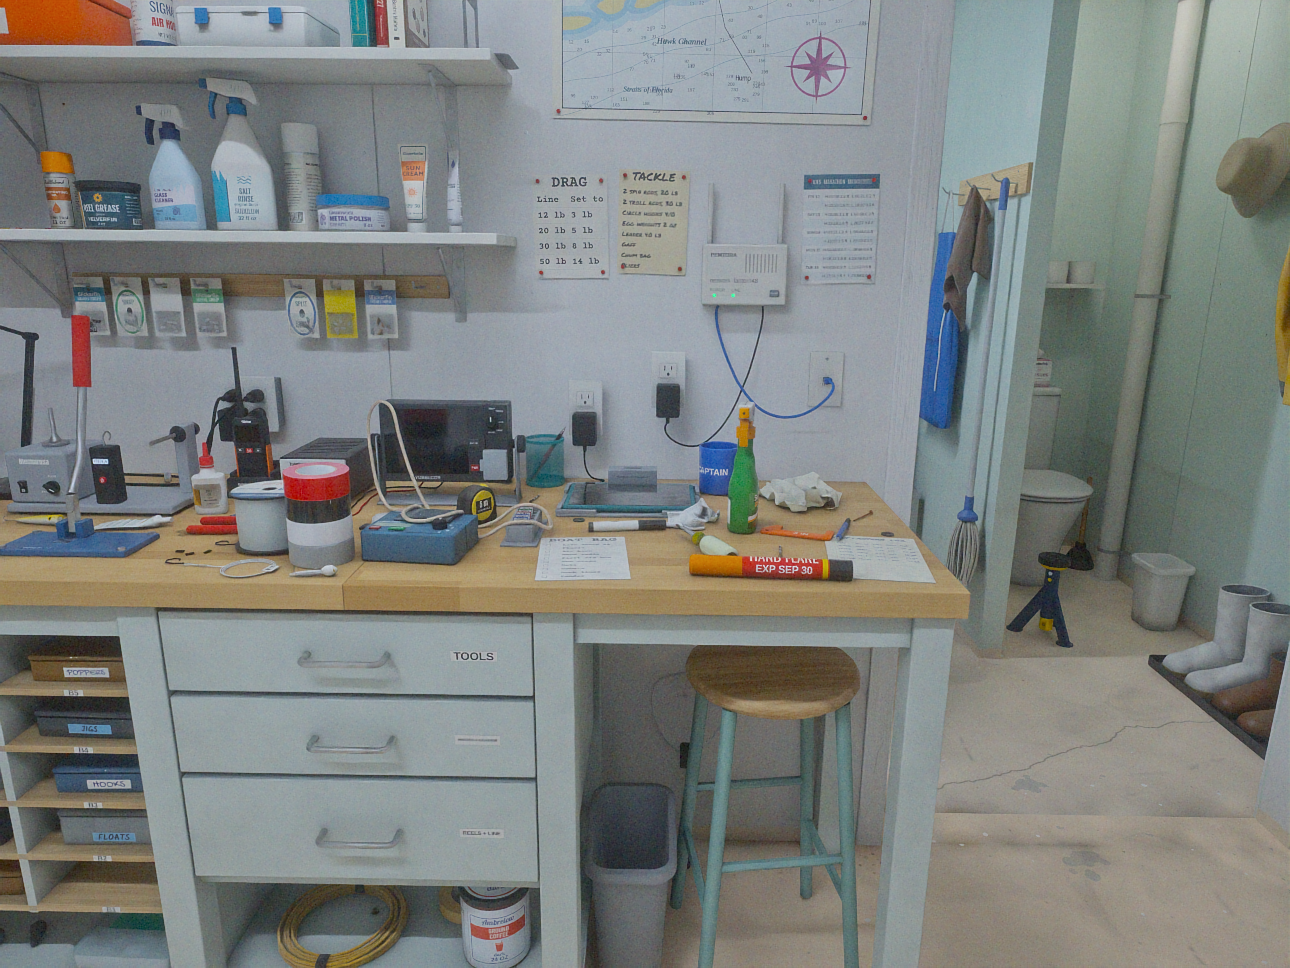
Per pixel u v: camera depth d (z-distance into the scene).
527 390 1.813
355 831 1.361
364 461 1.715
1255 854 2.046
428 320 1.780
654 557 1.359
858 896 1.897
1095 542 4.050
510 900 1.478
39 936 1.569
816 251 1.732
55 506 1.544
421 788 1.340
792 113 1.668
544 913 1.392
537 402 1.819
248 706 1.308
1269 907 1.876
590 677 1.807
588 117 1.675
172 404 1.832
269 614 1.270
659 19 1.630
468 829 1.357
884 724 1.984
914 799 1.330
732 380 1.802
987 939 1.780
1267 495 2.912
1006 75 2.869
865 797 2.032
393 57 1.453
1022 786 2.305
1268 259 2.921
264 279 1.748
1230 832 2.125
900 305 1.748
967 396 3.195
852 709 1.901
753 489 1.462
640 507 1.577
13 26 1.468
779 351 1.785
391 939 1.560
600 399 1.767
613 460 1.849
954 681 2.885
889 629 1.271
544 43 1.645
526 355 1.795
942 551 3.452
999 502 2.912
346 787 1.341
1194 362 3.318
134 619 1.273
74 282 1.683
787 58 1.644
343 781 1.339
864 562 1.342
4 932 1.570
